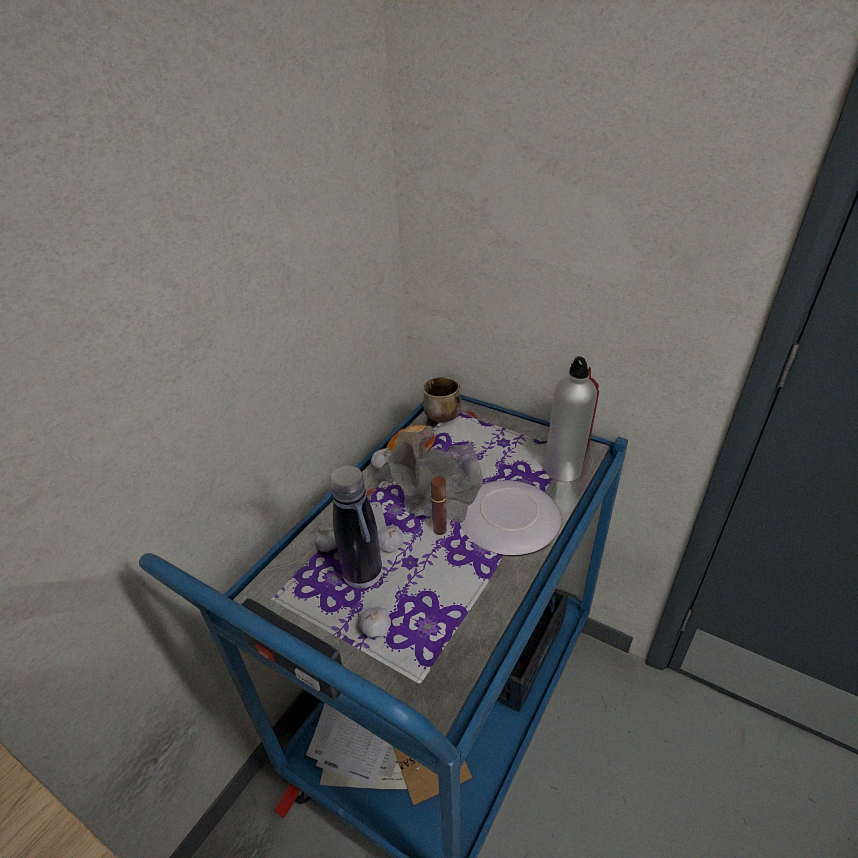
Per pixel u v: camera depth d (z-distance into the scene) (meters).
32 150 0.690
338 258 1.220
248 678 1.161
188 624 1.165
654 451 1.340
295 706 1.623
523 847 1.401
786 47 0.845
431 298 1.435
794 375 1.090
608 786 1.497
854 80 0.816
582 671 1.740
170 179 0.849
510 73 1.059
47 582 0.875
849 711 1.460
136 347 0.883
